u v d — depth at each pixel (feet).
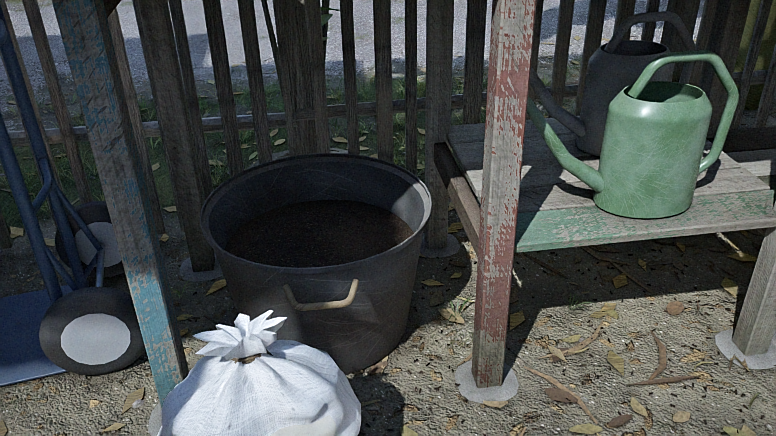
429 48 5.057
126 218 3.510
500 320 4.234
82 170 5.741
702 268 5.651
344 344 4.464
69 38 3.021
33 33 5.126
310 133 5.993
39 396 4.550
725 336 4.907
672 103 3.877
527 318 5.149
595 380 4.584
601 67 4.675
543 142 5.220
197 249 5.614
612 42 4.679
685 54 3.901
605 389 4.512
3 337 5.042
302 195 5.355
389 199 5.188
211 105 8.990
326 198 5.392
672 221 4.201
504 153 3.634
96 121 3.229
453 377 4.635
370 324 4.458
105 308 4.427
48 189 4.512
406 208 5.040
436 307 5.283
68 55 3.058
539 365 4.717
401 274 4.414
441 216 5.793
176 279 5.669
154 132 5.728
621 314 5.166
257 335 3.174
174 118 5.020
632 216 4.215
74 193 6.986
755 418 4.276
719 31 5.290
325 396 3.263
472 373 4.616
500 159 3.649
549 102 4.793
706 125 4.008
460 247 5.991
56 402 4.512
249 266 4.053
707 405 4.375
